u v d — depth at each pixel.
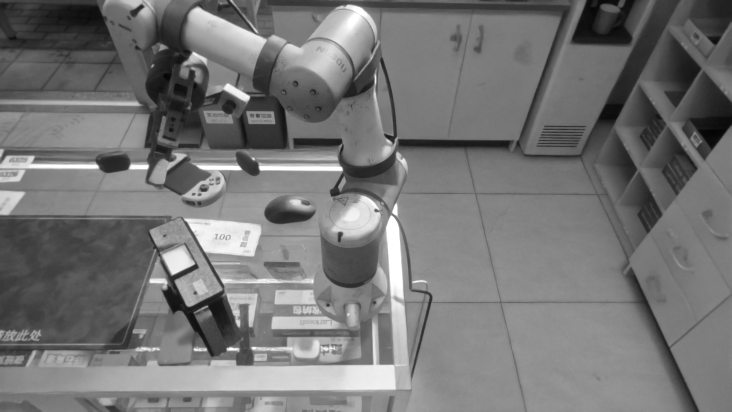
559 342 1.769
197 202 0.920
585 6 1.958
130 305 0.790
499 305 1.867
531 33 1.962
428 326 1.798
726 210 1.416
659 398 1.639
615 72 2.074
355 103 0.640
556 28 1.948
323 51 0.538
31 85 2.756
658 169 2.030
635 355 1.743
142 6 0.519
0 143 2.416
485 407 1.603
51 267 0.835
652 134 2.080
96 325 0.764
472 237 2.092
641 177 2.078
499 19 1.914
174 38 0.534
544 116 2.250
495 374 1.680
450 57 2.040
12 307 0.781
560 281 1.950
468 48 2.009
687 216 1.580
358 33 0.587
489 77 2.119
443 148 2.485
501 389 1.645
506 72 2.101
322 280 0.758
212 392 0.709
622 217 2.174
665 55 1.948
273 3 1.829
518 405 1.610
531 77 2.122
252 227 0.912
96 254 0.856
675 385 1.672
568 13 1.932
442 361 1.707
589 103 2.197
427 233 2.100
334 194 0.731
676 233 1.633
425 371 1.680
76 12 3.353
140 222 0.908
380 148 0.705
